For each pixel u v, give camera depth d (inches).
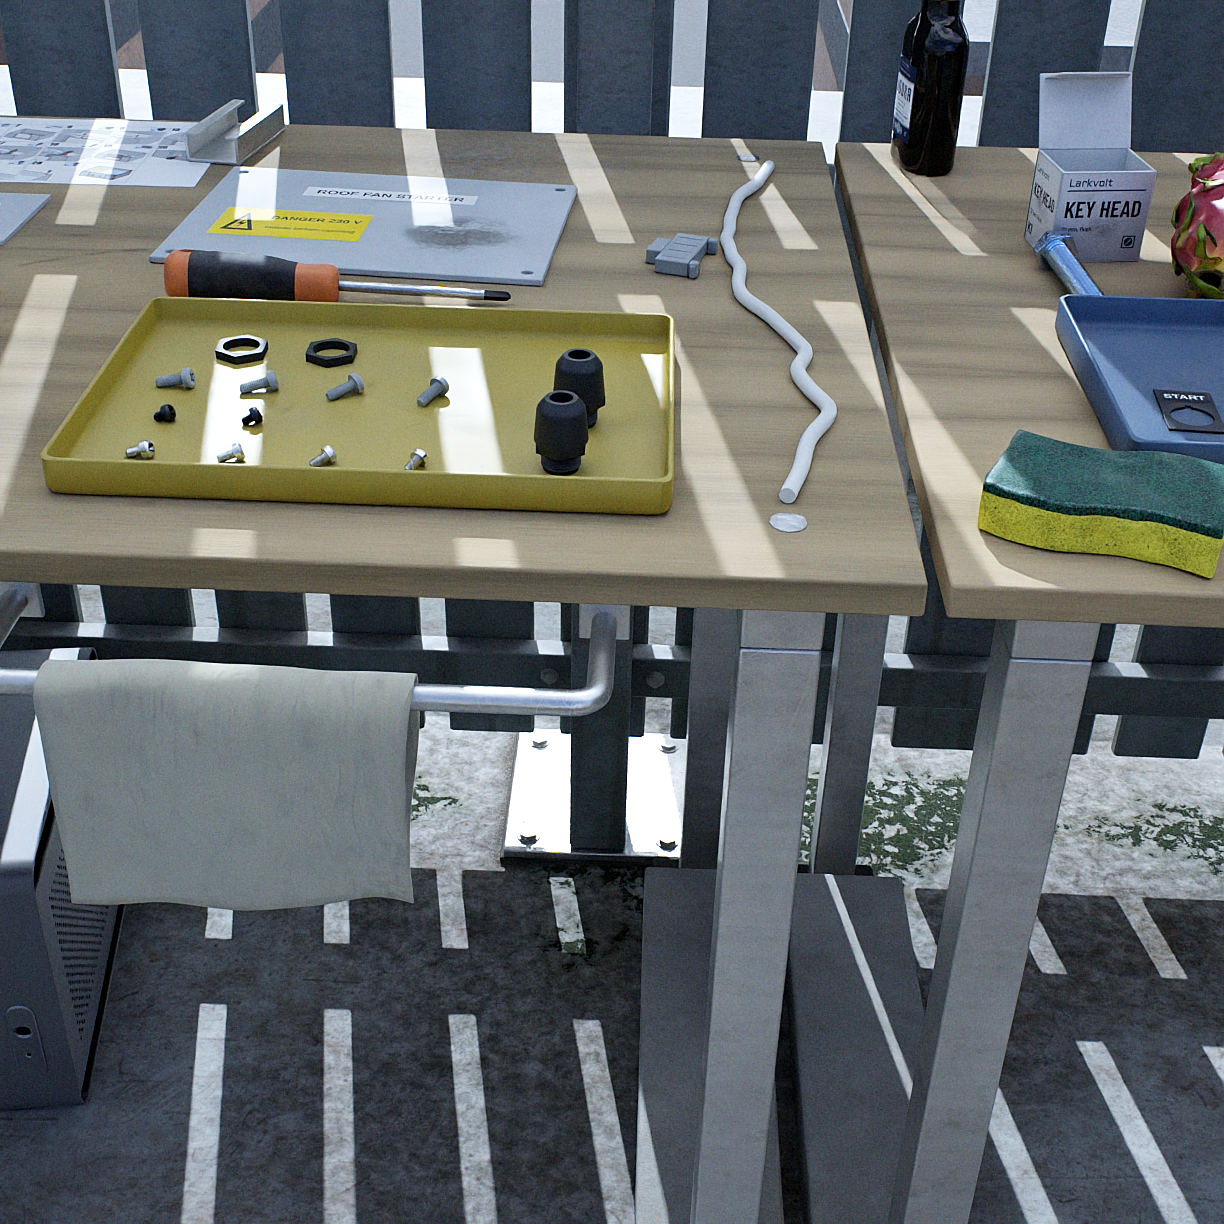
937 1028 36.65
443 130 50.19
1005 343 37.52
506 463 31.77
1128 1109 58.66
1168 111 54.73
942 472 32.18
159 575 29.15
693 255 40.72
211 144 48.17
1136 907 67.46
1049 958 64.90
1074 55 53.86
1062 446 30.99
